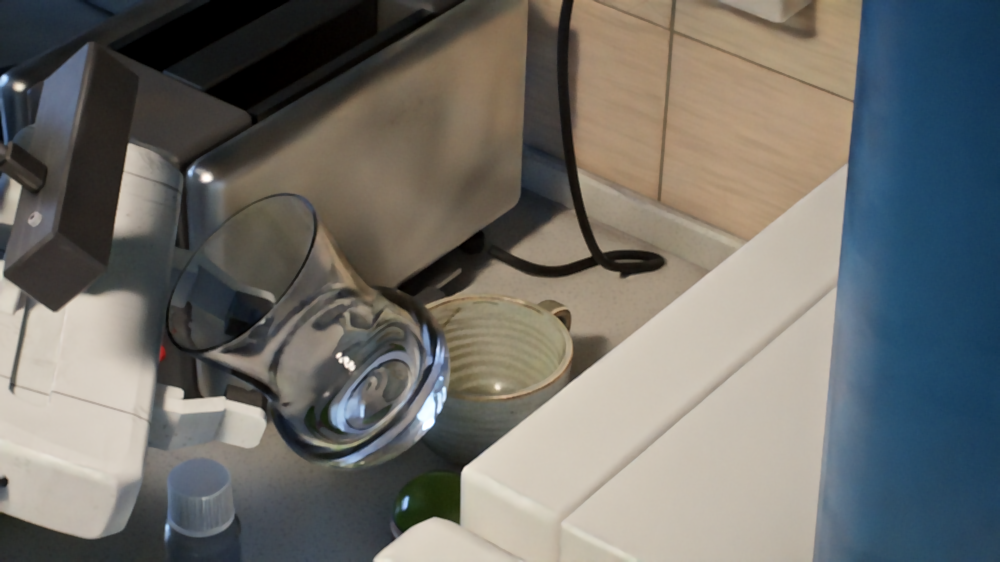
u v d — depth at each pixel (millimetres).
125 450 869
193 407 911
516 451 791
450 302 1355
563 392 818
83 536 875
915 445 662
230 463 1332
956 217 614
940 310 632
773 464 789
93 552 1269
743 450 795
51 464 854
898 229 628
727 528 762
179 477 1181
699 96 1446
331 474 1327
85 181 867
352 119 1305
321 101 1291
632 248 1517
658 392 819
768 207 1452
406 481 1324
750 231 1471
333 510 1302
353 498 1311
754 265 883
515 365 1373
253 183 1254
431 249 1425
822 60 1374
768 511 770
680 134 1470
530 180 1560
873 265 642
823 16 1359
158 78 1304
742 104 1428
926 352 643
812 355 839
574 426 803
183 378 1324
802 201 920
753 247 893
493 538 788
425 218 1406
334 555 1272
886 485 676
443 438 1308
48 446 857
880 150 622
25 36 1716
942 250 622
